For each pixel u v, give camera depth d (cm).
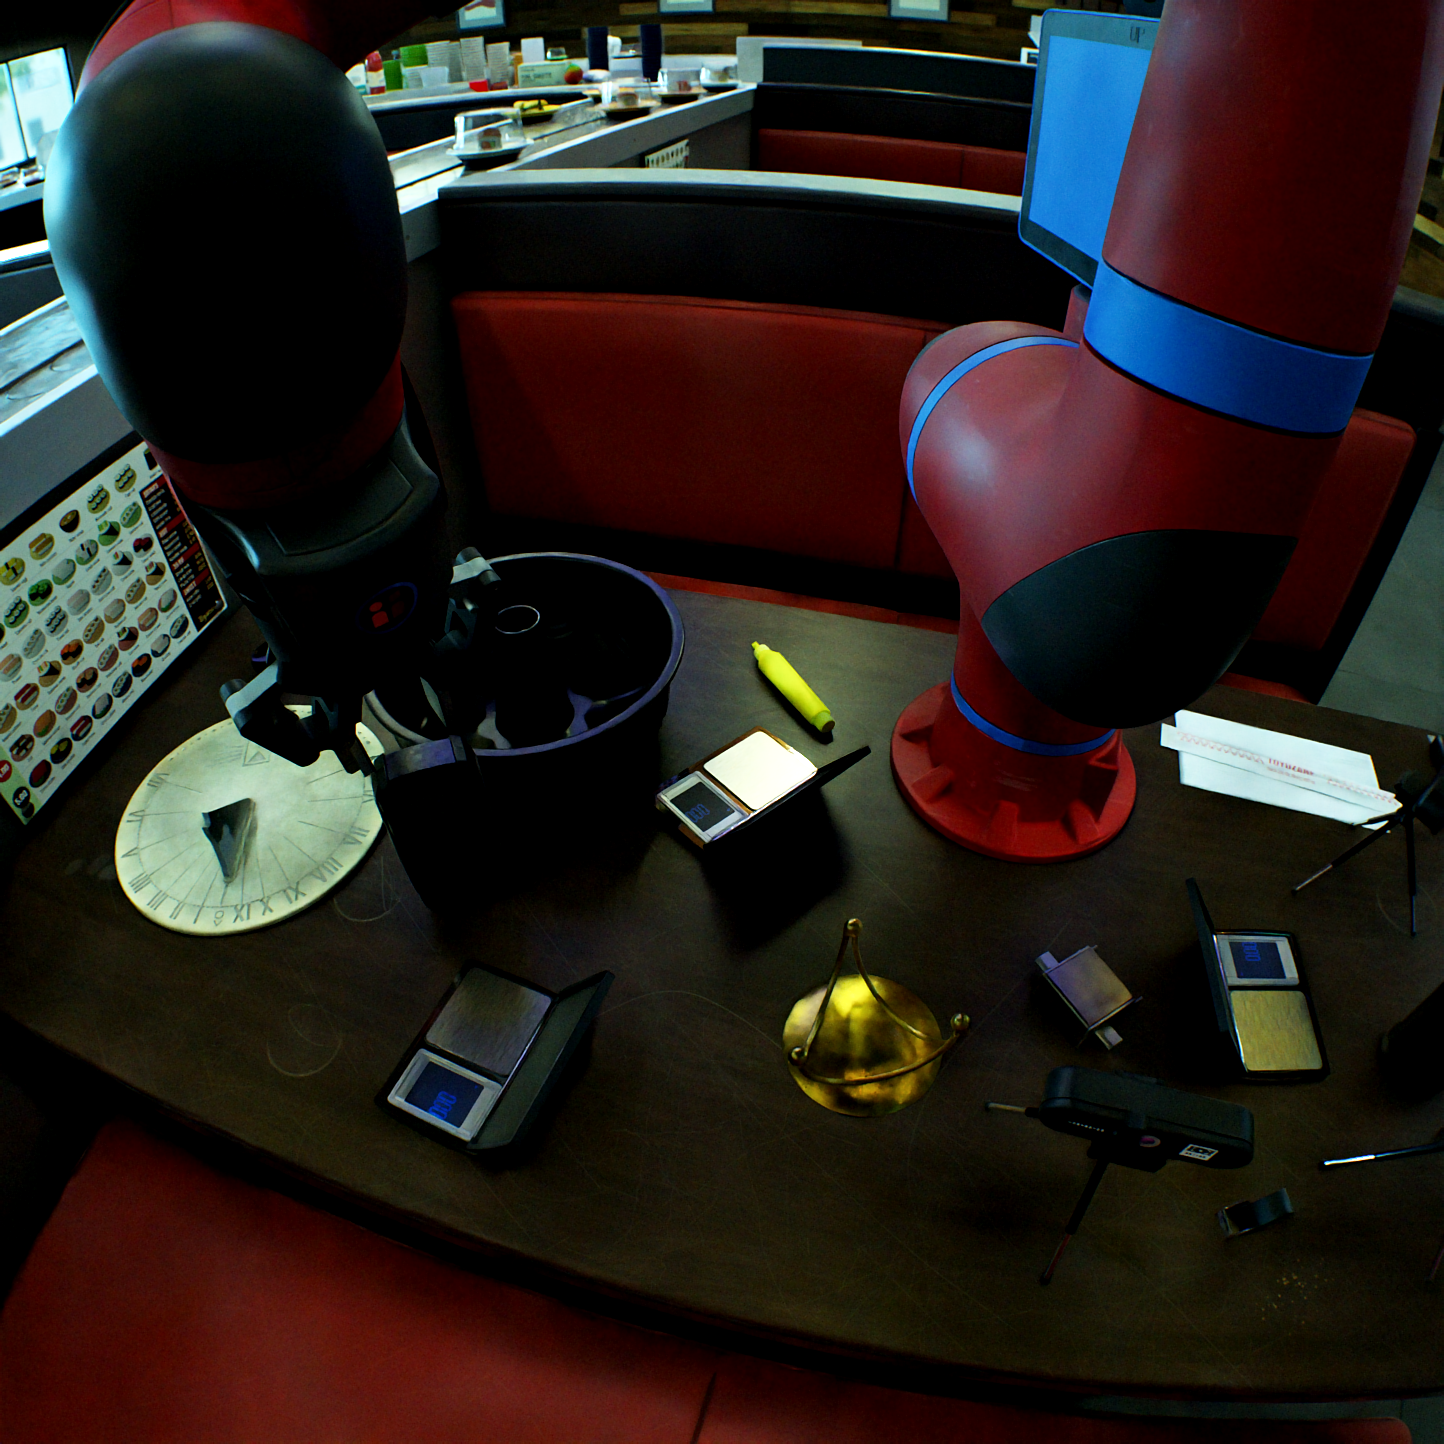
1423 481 93.4
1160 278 24.4
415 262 110.0
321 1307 65.0
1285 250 21.1
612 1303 104.1
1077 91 41.6
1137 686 33.9
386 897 64.0
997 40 555.3
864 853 66.4
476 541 146.2
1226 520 27.6
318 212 17.8
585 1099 52.8
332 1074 53.6
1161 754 73.0
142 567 76.6
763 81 246.9
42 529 63.9
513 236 109.7
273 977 58.8
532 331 115.8
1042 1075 52.8
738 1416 59.5
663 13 603.1
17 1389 54.3
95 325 17.9
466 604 39.9
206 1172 73.9
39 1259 64.6
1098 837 65.4
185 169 15.3
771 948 60.7
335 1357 61.8
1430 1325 36.5
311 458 23.4
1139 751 73.4
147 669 79.8
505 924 62.4
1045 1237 45.2
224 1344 61.4
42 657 66.7
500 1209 47.5
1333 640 113.8
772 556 138.1
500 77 461.2
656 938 61.5
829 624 86.6
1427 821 49.4
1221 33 18.5
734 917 62.6
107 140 14.5
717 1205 47.8
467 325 117.9
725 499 126.6
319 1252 68.9
